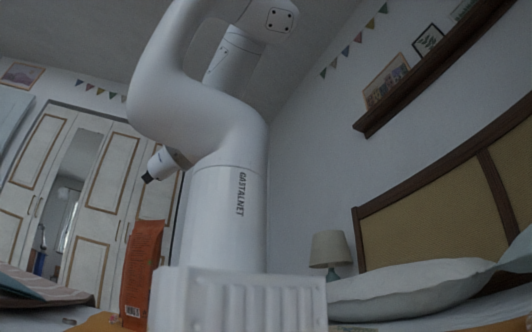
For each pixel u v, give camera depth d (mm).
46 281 442
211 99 242
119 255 1553
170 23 223
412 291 360
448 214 726
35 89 1773
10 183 1325
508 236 481
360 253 1074
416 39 1045
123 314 304
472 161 676
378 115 1212
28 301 189
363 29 1541
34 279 407
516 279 409
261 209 219
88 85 2090
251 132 254
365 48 1488
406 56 1127
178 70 232
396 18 1226
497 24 611
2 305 130
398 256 884
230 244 183
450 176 755
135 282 322
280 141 2493
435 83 931
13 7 1272
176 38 225
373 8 1457
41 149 1595
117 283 1440
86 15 1589
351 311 498
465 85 776
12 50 1663
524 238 222
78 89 2025
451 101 839
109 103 2124
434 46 848
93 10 1565
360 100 1451
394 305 404
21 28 1491
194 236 189
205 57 2113
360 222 1157
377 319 460
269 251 2093
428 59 884
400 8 1196
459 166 726
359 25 1595
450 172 759
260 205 220
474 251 586
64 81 1982
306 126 2051
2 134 1332
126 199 1795
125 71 2180
